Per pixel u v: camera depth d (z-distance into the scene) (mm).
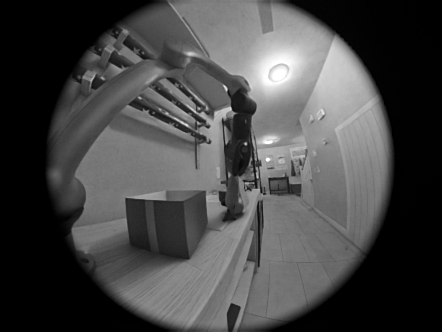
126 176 283
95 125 79
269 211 2295
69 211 59
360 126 542
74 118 56
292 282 494
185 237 122
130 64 223
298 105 1643
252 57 859
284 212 2069
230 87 277
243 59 891
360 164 604
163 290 63
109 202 221
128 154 297
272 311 314
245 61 915
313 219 1434
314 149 1647
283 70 929
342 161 904
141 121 347
